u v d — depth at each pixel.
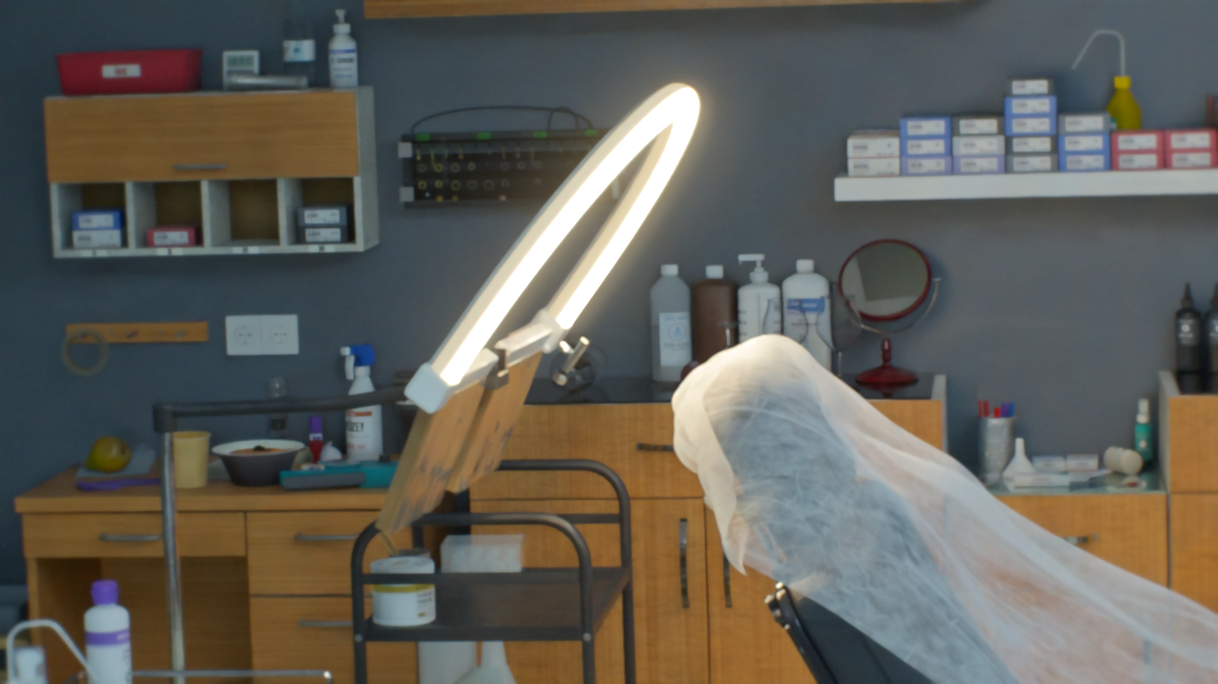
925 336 6.361
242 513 6.060
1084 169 6.069
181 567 6.560
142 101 6.308
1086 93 6.262
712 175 6.374
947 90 6.295
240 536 6.066
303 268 6.502
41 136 6.536
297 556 6.057
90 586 6.504
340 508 6.019
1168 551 6.002
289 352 6.517
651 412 6.049
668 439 6.051
